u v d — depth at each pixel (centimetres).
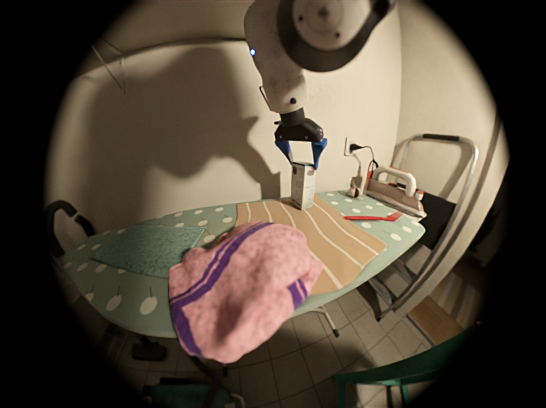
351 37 6.5
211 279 14.8
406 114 50.4
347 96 43.3
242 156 41.9
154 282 14.0
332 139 49.0
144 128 28.1
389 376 13.0
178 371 33.5
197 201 42.7
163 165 34.5
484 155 19.2
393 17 29.5
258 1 8.6
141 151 30.1
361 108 47.0
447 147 33.9
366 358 40.8
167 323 9.6
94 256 13.7
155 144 31.2
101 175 26.3
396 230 25.4
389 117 53.4
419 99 40.8
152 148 31.3
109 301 8.7
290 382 36.7
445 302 48.5
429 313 48.4
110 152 25.6
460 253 28.8
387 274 71.6
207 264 15.6
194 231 26.8
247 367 43.0
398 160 61.9
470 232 25.5
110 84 18.2
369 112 48.9
